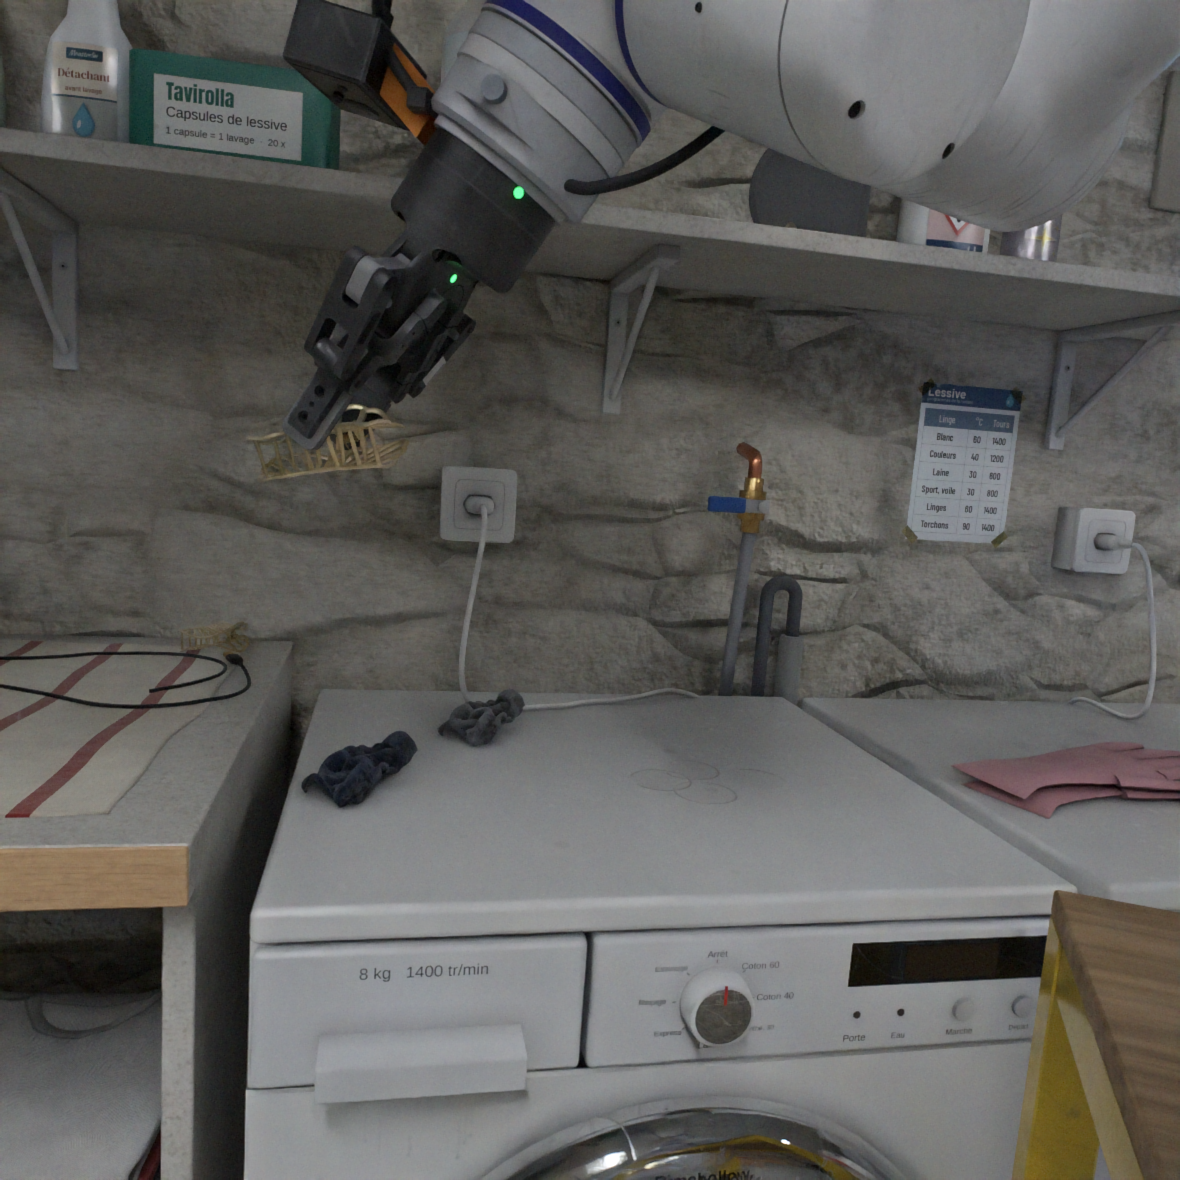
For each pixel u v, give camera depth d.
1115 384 1.305
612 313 1.139
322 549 1.127
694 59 0.374
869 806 0.843
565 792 0.825
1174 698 1.405
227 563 1.108
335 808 0.753
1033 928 0.696
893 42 0.318
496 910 0.612
